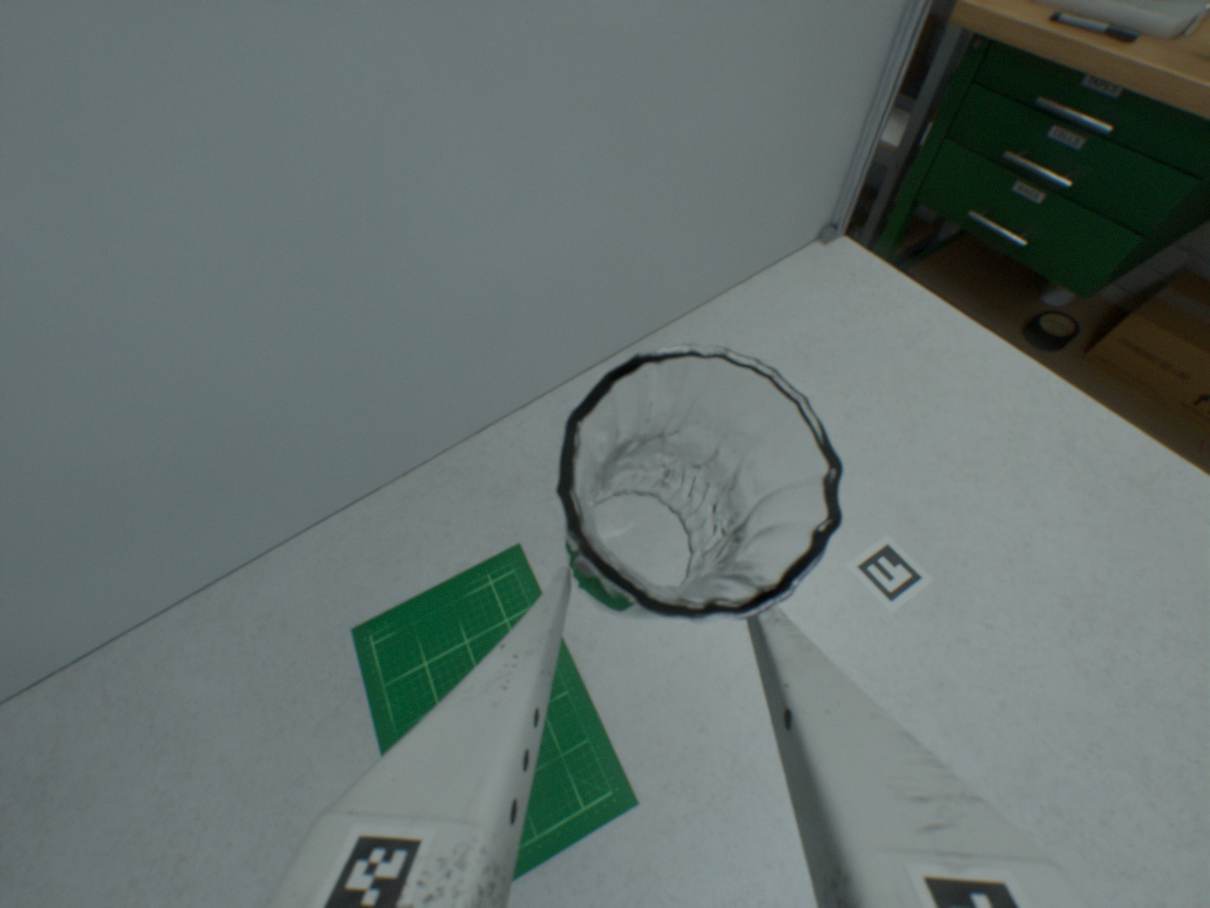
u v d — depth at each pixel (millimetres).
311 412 533
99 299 363
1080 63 839
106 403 416
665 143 530
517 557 609
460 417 667
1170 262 1287
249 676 576
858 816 100
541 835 473
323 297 450
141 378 417
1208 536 541
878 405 662
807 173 691
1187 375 1156
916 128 1254
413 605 594
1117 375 1272
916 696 498
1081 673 492
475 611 583
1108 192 930
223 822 508
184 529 553
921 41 1451
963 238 1568
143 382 420
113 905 484
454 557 621
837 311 747
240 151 346
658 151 532
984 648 512
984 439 623
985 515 577
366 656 571
